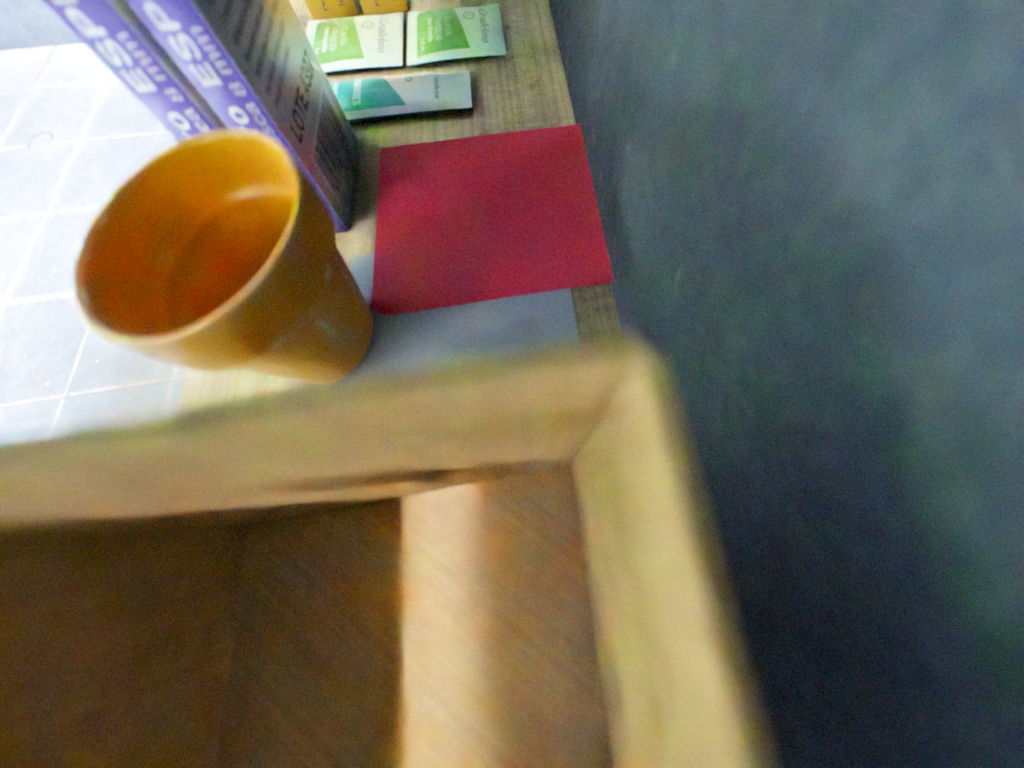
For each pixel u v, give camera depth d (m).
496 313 0.313
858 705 0.139
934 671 0.110
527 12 0.474
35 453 0.074
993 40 0.083
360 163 0.376
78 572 0.155
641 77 0.277
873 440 0.122
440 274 0.326
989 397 0.090
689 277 0.236
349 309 0.252
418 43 0.432
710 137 0.196
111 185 0.584
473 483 0.260
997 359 0.088
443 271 0.327
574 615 0.233
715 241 0.202
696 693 0.071
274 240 0.261
